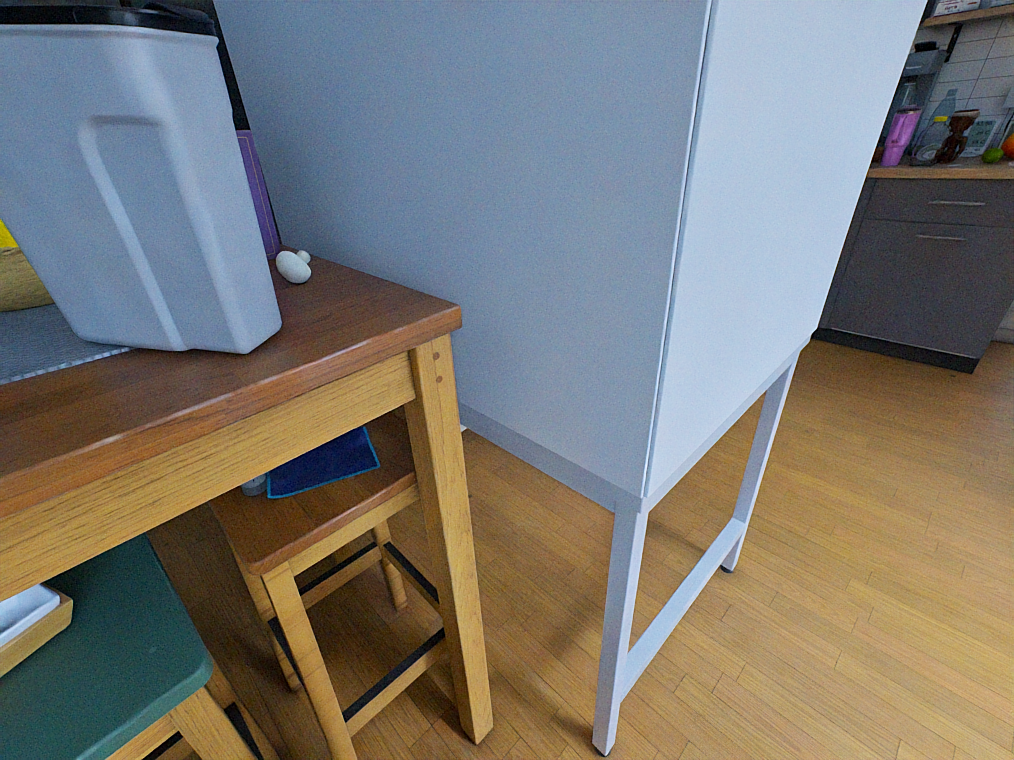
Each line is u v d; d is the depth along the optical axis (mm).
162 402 427
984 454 1833
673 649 1254
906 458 1835
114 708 485
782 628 1287
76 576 630
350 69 733
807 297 900
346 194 885
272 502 727
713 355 638
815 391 2270
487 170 611
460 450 704
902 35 749
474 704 1011
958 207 2090
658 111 434
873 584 1386
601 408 628
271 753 1063
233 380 455
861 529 1557
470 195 651
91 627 564
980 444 1883
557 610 1371
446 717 1147
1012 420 2001
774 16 447
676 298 499
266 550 646
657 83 425
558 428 707
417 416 652
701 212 475
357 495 730
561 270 587
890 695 1141
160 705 490
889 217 2256
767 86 486
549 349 656
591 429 657
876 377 2345
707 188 468
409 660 978
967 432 1949
